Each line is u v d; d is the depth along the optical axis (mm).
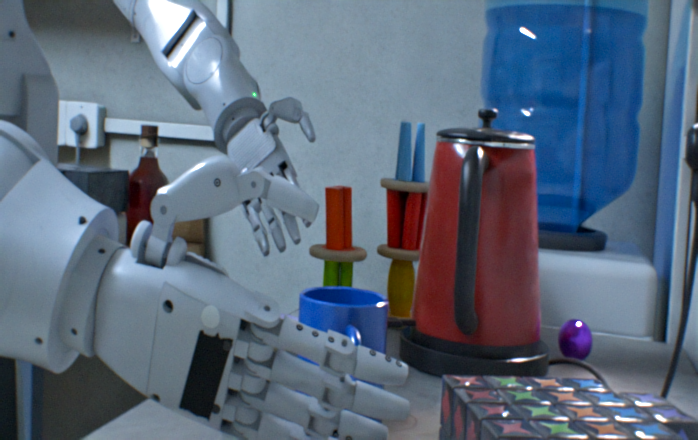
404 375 464
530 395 484
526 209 967
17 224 461
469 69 1806
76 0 2051
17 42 950
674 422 457
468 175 889
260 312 457
